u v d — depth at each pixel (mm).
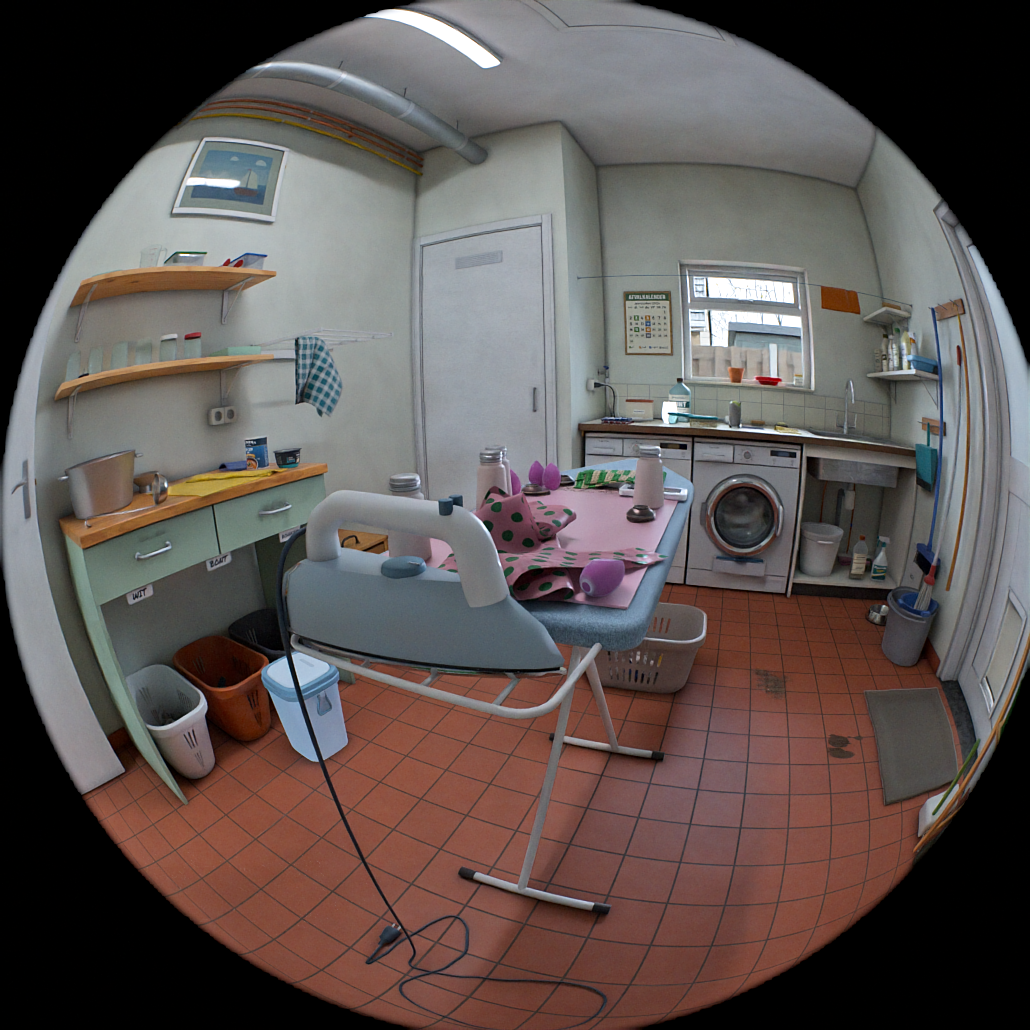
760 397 2831
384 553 665
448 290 2658
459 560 394
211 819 954
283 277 1814
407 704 1707
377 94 1380
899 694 1395
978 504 1219
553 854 1027
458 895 882
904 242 1556
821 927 488
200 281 1308
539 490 985
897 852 612
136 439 1276
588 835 1088
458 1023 385
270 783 1197
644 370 3096
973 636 1237
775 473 2381
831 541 2361
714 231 2650
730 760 1318
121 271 849
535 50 1281
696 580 2693
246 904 662
